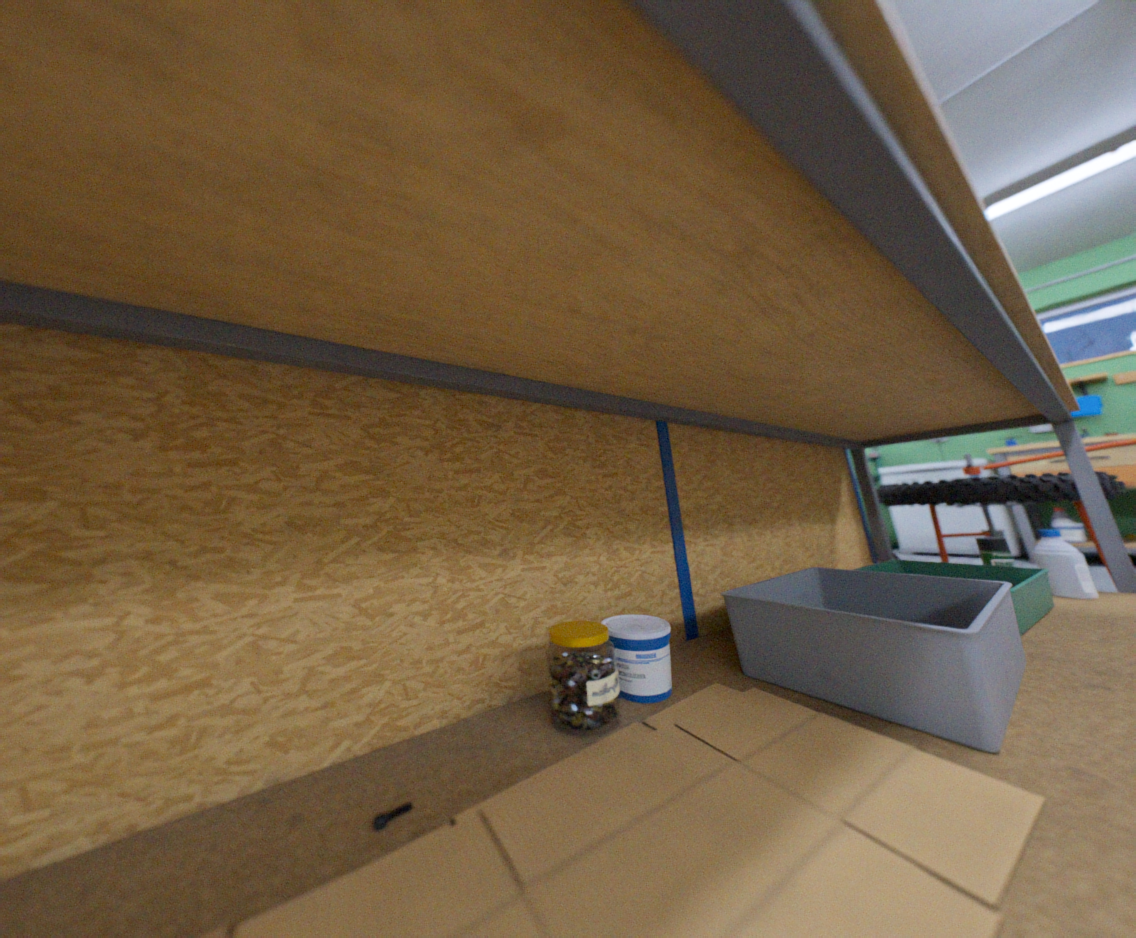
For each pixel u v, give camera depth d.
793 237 0.350
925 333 0.566
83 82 0.207
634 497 0.858
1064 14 1.261
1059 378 0.816
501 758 0.441
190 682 0.415
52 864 0.324
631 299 0.442
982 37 1.315
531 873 0.292
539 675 0.637
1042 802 0.340
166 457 0.446
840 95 0.201
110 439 0.424
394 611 0.540
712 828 0.327
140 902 0.288
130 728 0.385
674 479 0.944
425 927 0.257
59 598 0.379
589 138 0.249
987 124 1.625
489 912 0.265
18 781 0.342
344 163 0.260
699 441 1.048
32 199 0.278
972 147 1.729
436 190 0.284
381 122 0.234
